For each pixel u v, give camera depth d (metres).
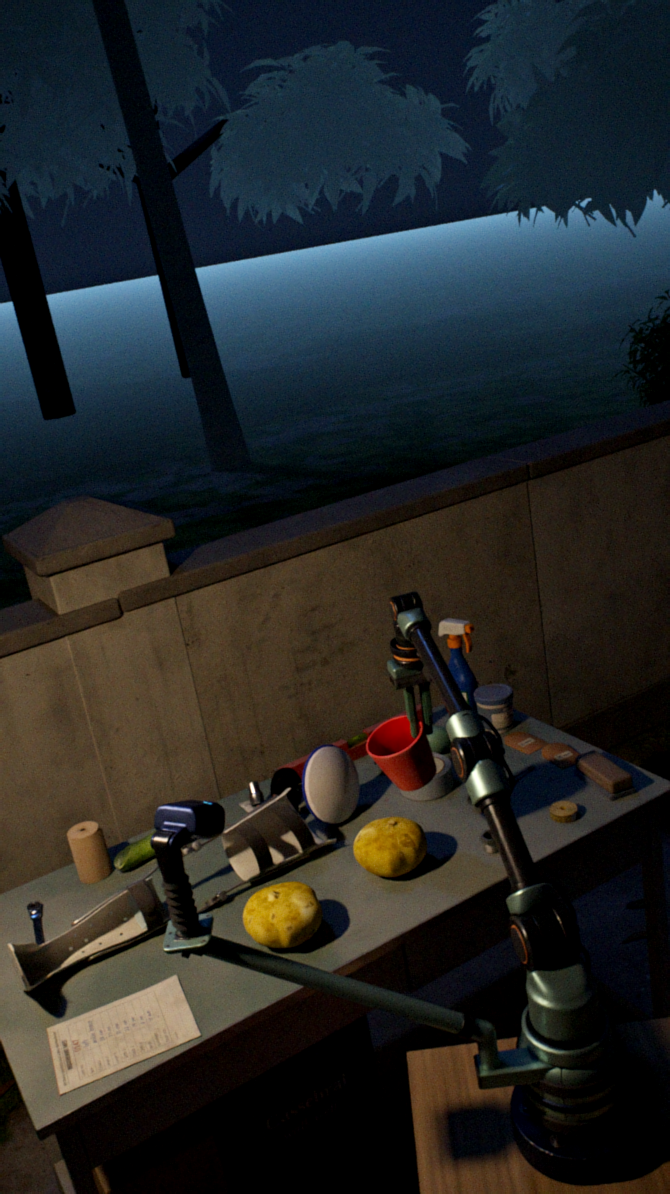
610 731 3.543
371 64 16.671
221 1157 1.967
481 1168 1.385
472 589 3.116
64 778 2.589
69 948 1.757
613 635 3.465
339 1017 1.659
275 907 1.632
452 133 18.135
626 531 3.394
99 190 15.266
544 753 2.089
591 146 13.452
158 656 2.642
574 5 15.966
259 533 2.856
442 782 2.005
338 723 2.971
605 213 13.883
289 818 1.839
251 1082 1.816
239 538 2.842
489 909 1.772
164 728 2.693
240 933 1.716
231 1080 1.576
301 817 1.966
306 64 16.516
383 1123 1.997
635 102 12.052
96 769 2.627
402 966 1.704
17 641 2.438
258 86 17.211
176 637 2.657
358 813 2.008
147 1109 1.510
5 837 2.544
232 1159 1.874
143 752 2.677
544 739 2.159
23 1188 2.239
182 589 2.622
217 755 2.793
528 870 1.373
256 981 1.597
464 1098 1.499
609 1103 1.332
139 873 1.939
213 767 2.793
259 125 17.240
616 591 3.429
